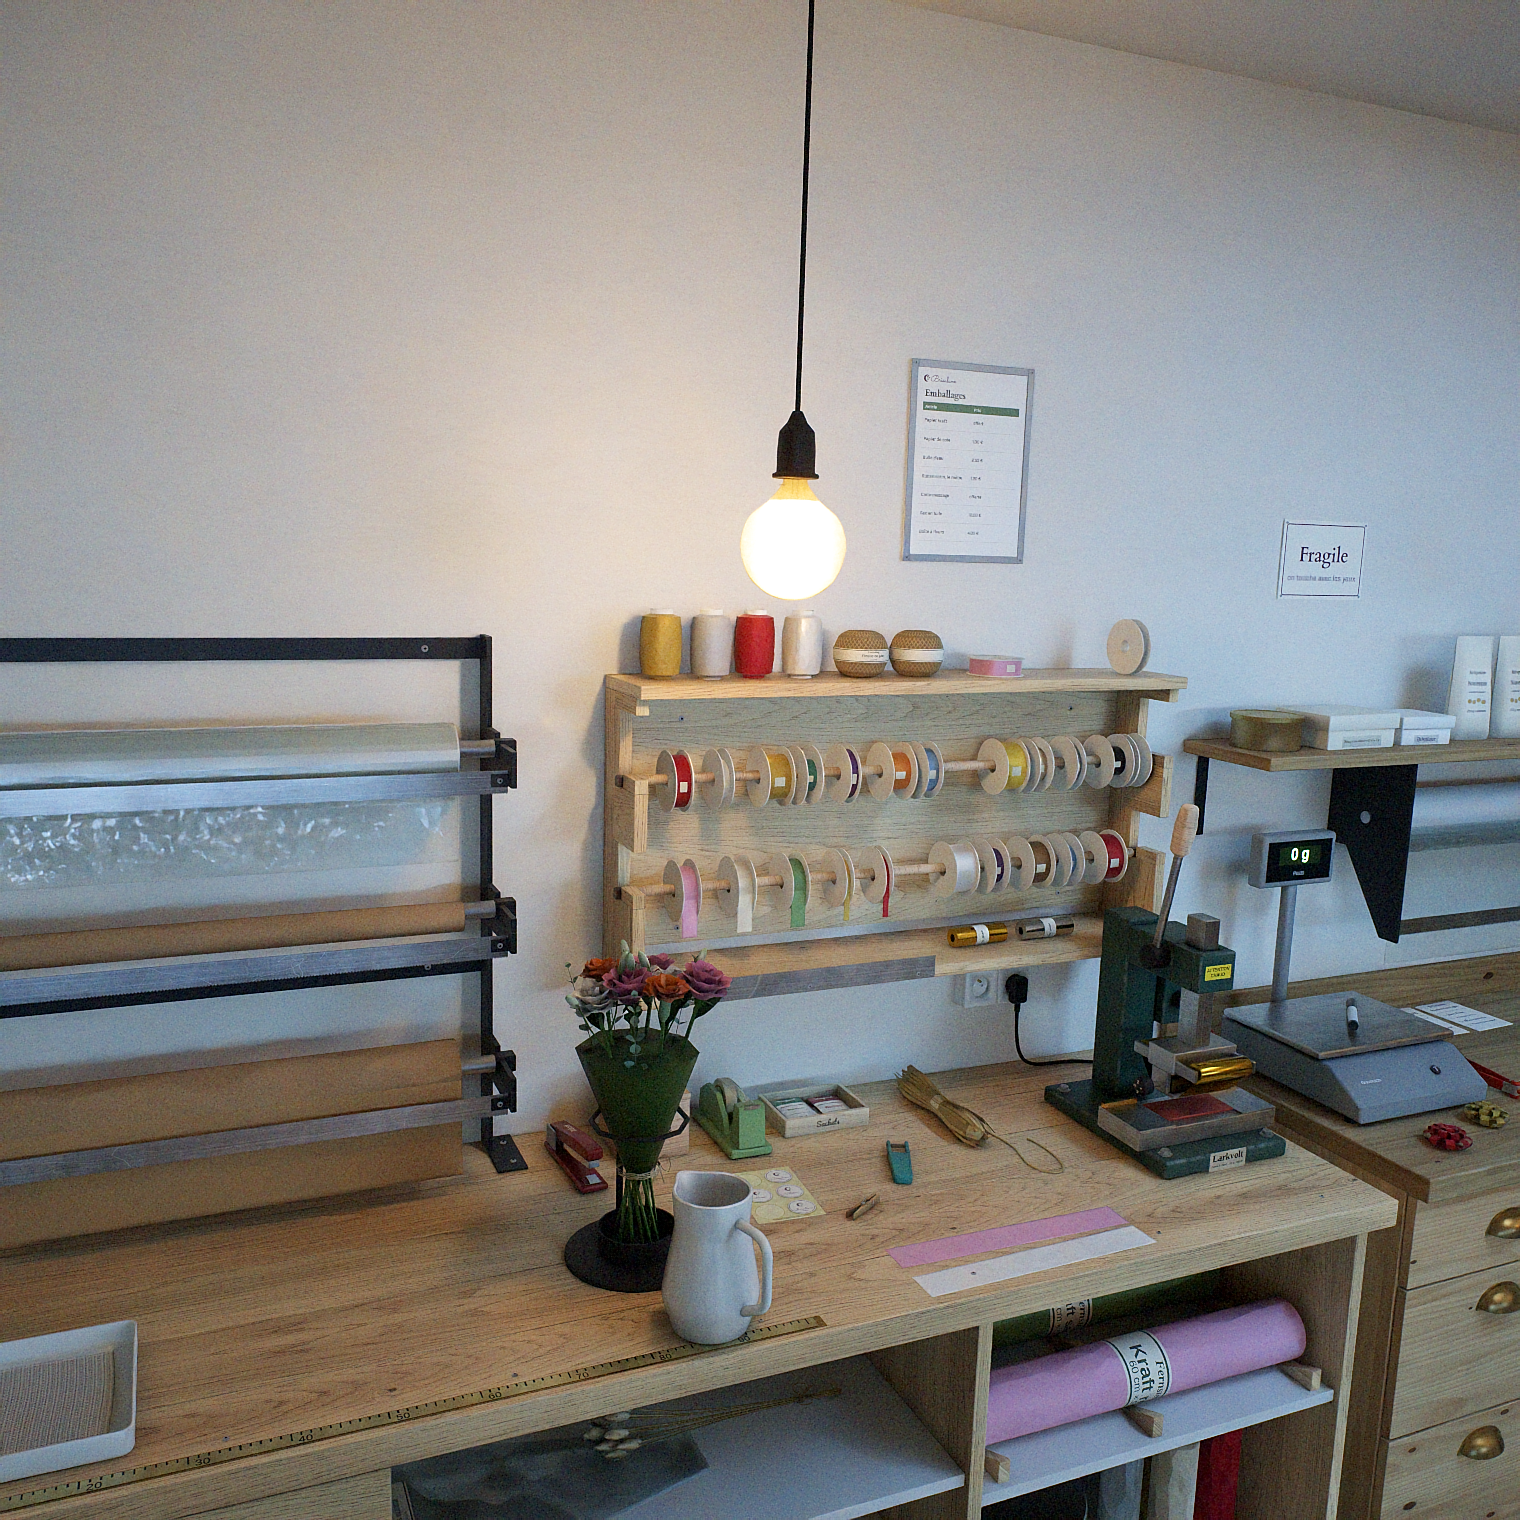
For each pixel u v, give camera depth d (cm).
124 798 163.9
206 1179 176.3
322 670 188.4
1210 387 241.4
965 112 213.8
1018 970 240.7
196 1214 176.3
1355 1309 203.1
